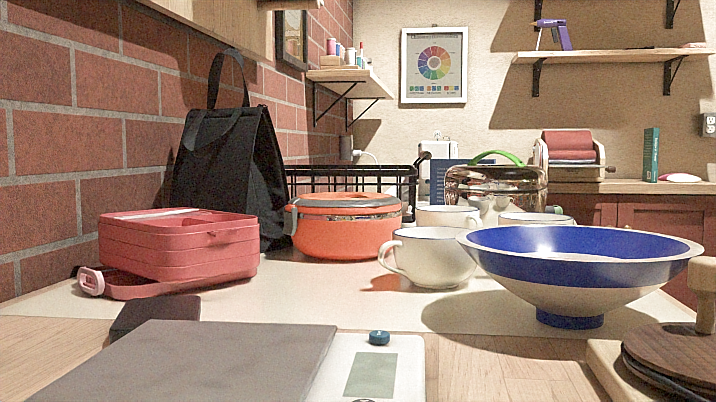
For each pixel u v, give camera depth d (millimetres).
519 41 2673
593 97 2652
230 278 642
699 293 362
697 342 348
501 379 379
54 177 647
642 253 522
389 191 2052
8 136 577
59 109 654
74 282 645
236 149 815
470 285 631
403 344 386
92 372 320
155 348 358
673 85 2603
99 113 730
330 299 573
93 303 559
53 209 646
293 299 574
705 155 2611
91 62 712
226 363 333
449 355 422
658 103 2618
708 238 2329
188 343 367
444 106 2741
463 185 937
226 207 809
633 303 559
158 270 572
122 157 784
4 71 571
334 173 988
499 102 2707
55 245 650
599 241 561
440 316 516
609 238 557
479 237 546
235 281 650
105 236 645
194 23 923
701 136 2586
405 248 603
